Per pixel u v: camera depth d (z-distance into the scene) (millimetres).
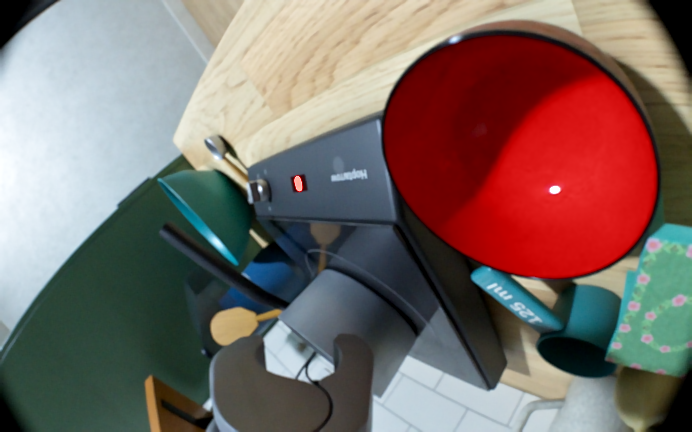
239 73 272
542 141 123
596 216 103
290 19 181
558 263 112
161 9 1567
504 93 120
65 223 1375
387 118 113
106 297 604
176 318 717
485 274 175
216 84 319
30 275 1224
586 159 108
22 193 1175
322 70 202
